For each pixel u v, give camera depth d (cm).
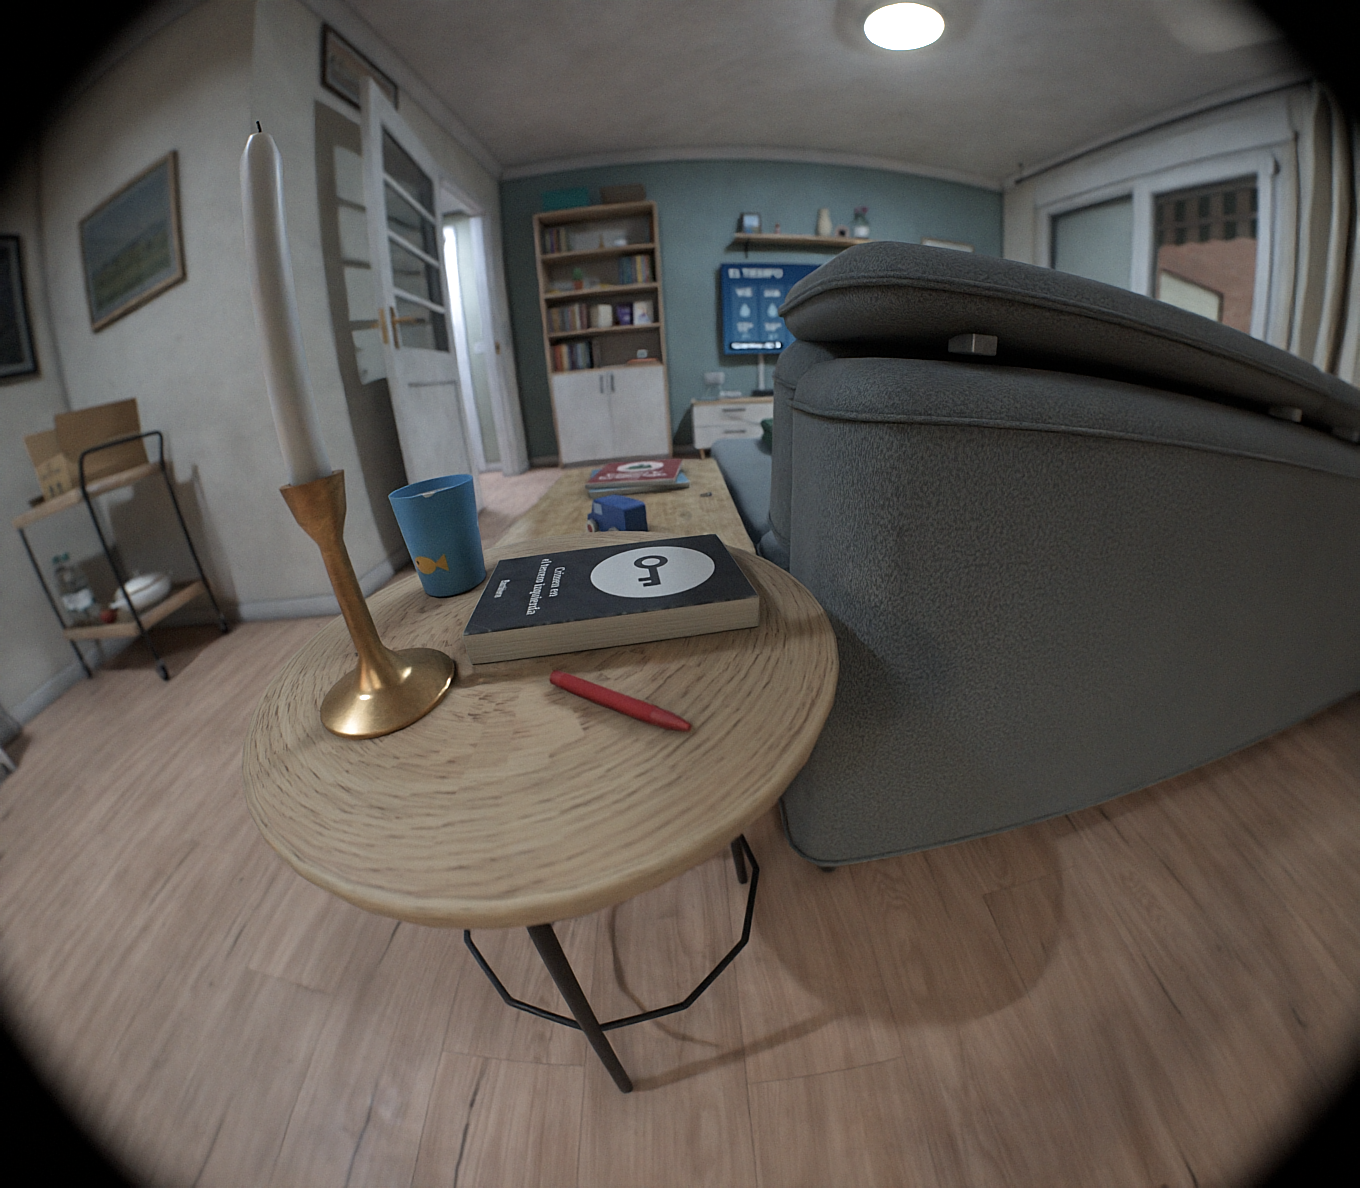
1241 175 103.4
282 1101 29.6
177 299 94.5
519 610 29.6
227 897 53.7
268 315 15.0
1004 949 49.3
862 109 210.0
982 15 106.4
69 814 57.5
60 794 61.6
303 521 19.3
